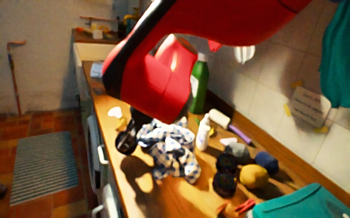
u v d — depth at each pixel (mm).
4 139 1953
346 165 604
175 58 411
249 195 611
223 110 1042
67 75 2411
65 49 2296
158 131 695
